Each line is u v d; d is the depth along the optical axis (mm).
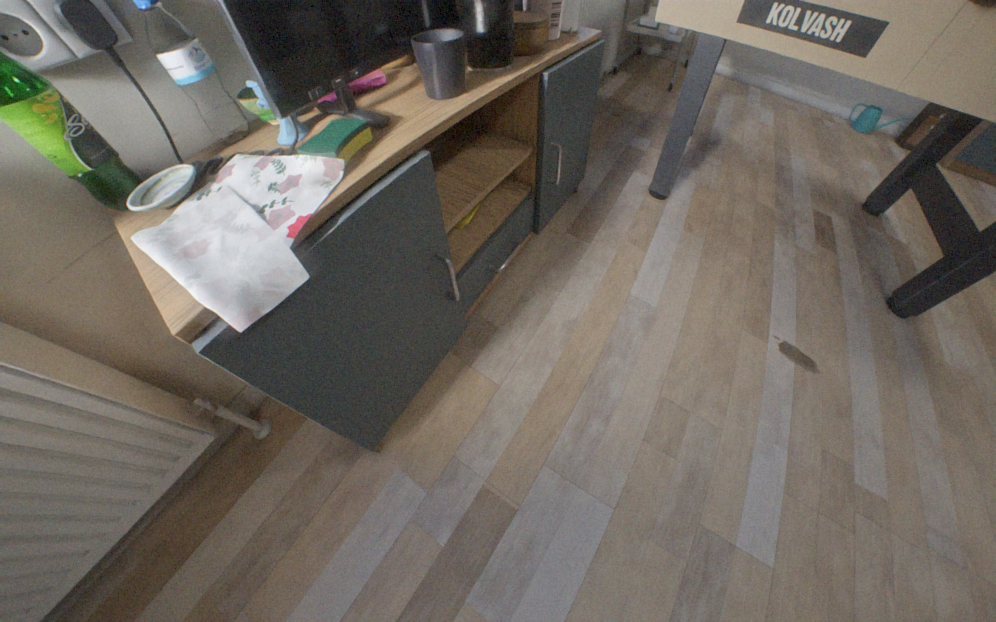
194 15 372
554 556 573
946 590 471
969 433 644
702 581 529
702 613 499
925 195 913
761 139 1565
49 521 347
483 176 689
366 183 376
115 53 295
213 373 618
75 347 391
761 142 1544
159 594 499
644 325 884
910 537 531
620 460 679
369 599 524
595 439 710
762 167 1389
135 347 466
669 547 570
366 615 508
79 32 262
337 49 387
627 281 974
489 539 593
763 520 582
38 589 357
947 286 736
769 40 676
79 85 306
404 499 636
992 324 841
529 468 677
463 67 464
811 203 1231
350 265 390
